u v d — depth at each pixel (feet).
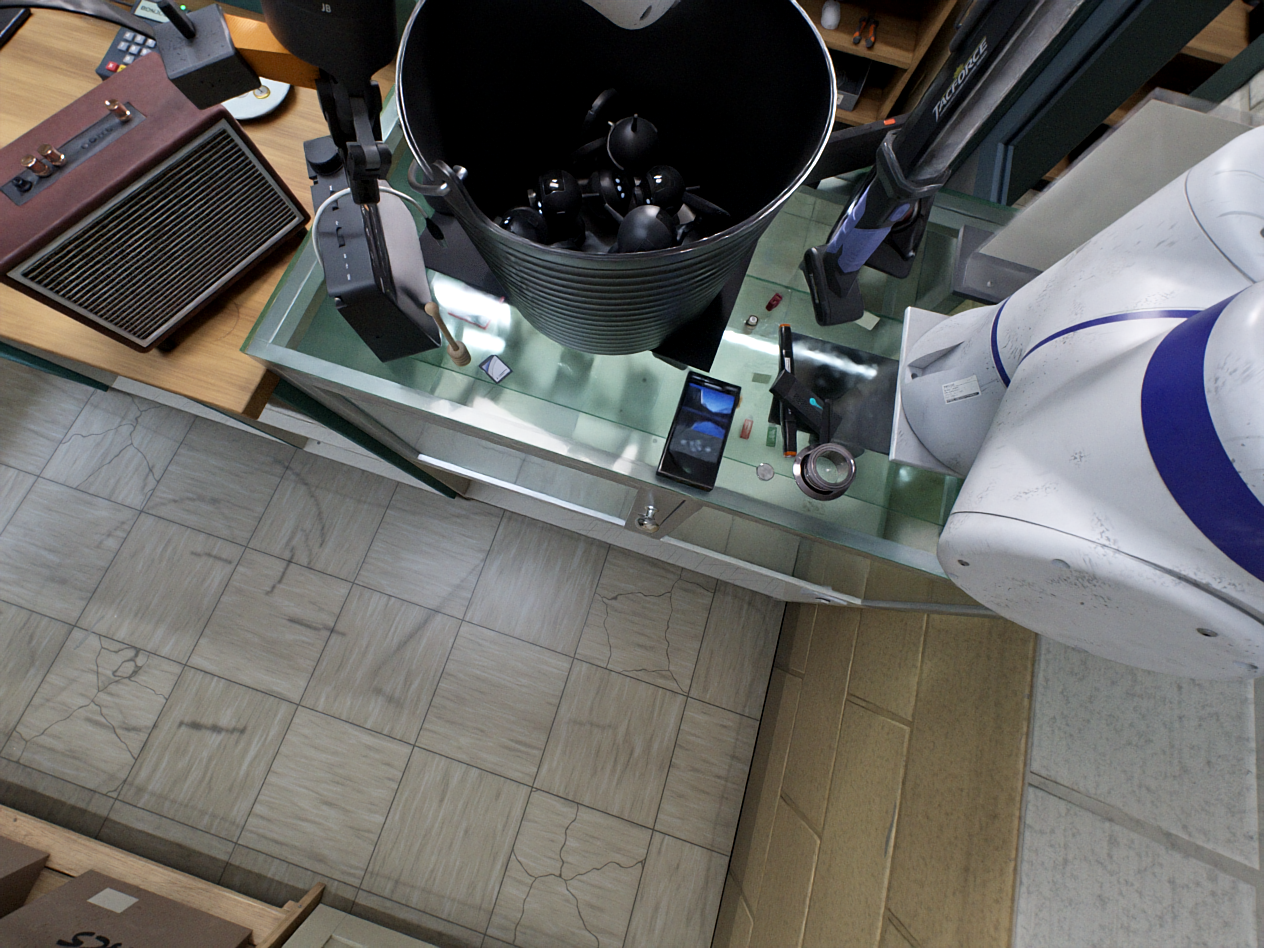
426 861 4.019
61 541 4.545
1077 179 1.564
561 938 3.922
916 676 2.593
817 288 1.838
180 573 4.513
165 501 4.673
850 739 2.975
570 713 4.340
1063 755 1.727
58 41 2.311
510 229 1.553
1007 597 1.098
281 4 0.890
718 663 4.493
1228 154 0.959
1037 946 1.618
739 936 3.548
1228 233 0.916
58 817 3.999
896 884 2.278
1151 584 0.786
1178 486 0.714
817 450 1.676
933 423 1.666
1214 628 0.777
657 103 1.734
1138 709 1.547
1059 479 0.904
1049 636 1.145
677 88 1.668
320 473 4.798
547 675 4.412
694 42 1.536
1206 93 1.958
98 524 4.596
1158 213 1.045
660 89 1.691
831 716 3.269
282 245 2.079
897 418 1.778
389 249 1.577
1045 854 1.683
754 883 3.579
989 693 2.104
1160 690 1.505
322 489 4.759
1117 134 1.418
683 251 1.070
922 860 2.176
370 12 0.928
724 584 4.675
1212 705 1.374
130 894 3.500
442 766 4.197
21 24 2.329
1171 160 1.437
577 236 1.869
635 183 1.846
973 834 1.970
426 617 4.498
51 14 2.351
